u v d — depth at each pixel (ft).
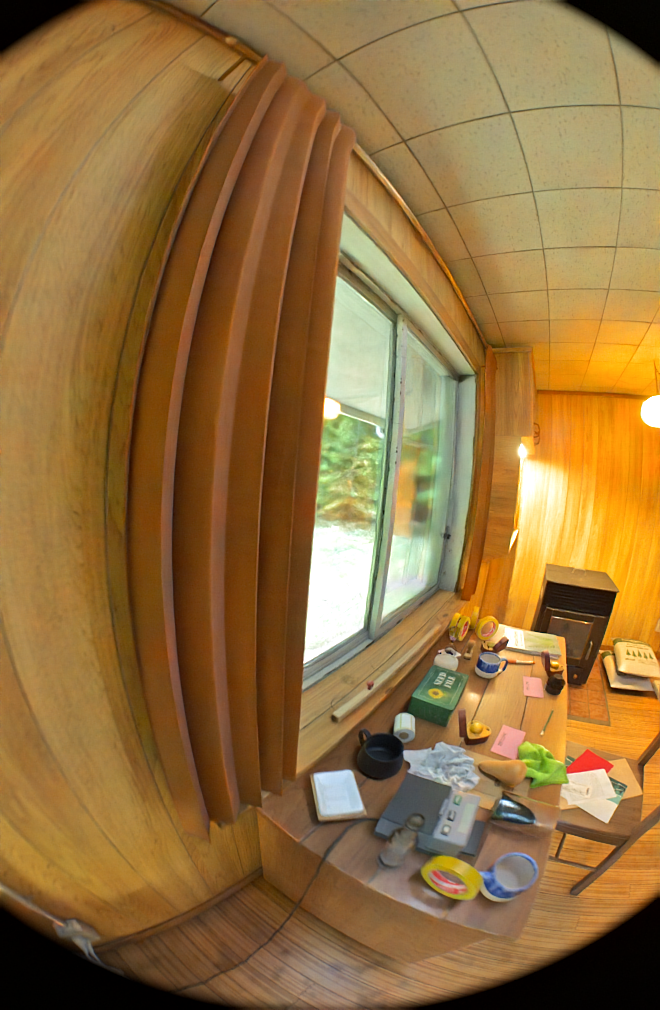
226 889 1.211
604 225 1.712
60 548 0.798
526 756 1.557
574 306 3.432
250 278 0.990
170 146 0.771
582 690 4.605
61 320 0.710
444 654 3.131
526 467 8.116
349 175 1.771
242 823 1.454
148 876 0.726
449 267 3.497
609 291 2.717
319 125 1.102
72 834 0.520
